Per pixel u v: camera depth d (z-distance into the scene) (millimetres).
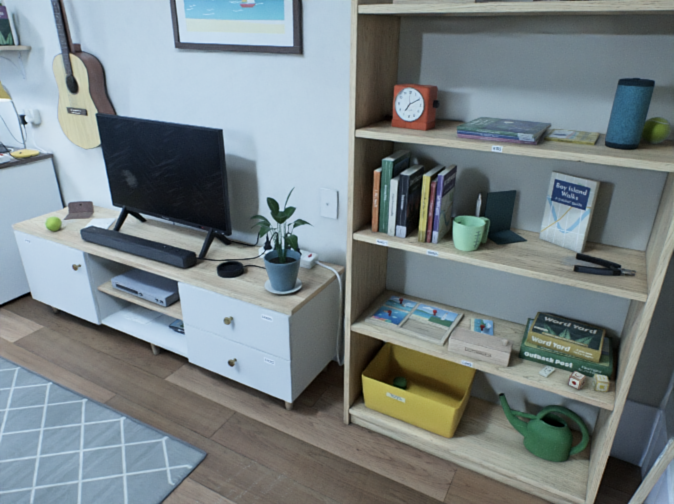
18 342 2323
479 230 1379
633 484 1614
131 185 2201
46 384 2043
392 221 1493
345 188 1866
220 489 1587
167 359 2210
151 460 1684
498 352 1464
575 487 1514
